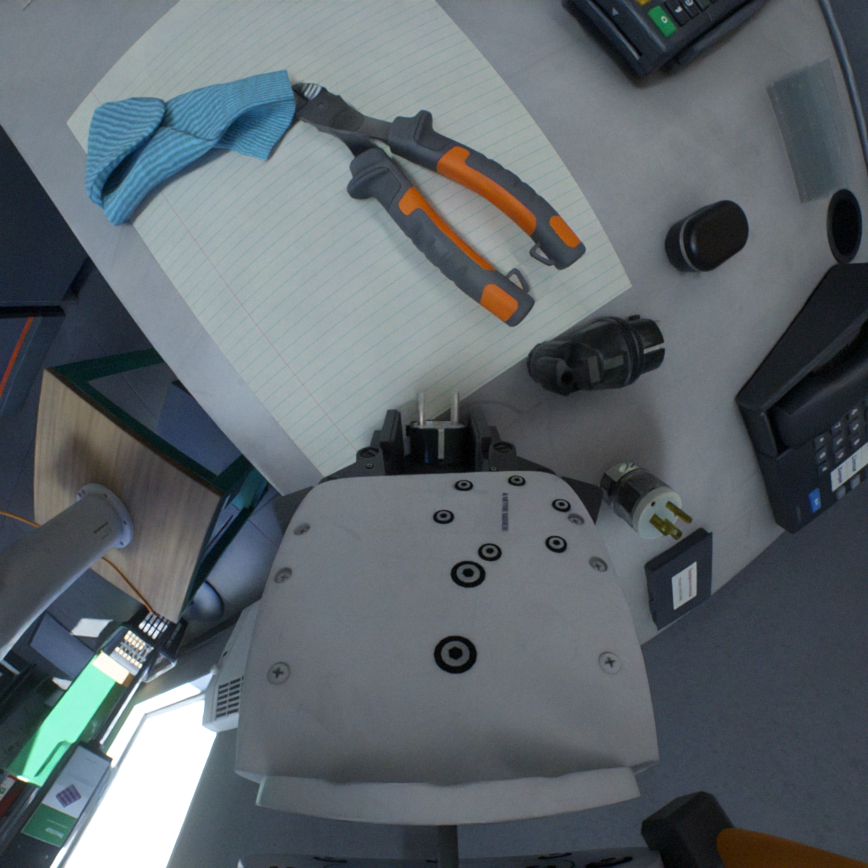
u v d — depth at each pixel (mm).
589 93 135
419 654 57
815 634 193
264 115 128
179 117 118
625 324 156
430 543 84
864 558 196
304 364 187
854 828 85
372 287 175
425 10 113
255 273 167
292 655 58
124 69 106
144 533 435
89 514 361
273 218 156
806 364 162
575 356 159
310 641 61
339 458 209
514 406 204
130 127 112
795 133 133
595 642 57
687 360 198
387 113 139
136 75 109
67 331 788
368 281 174
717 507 248
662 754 215
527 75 131
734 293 182
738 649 242
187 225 151
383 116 139
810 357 160
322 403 196
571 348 162
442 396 199
